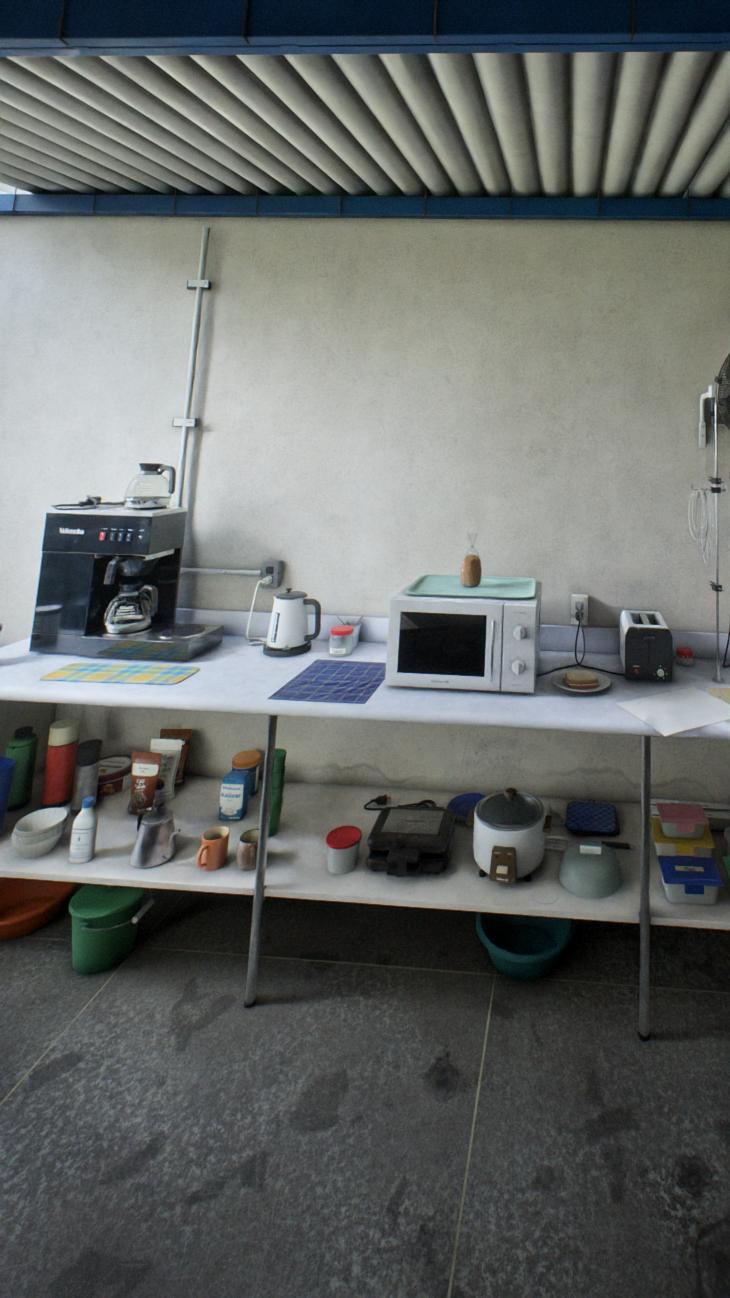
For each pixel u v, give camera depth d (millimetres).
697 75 1678
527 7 1218
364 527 2661
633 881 2007
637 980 2007
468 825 2279
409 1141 1522
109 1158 1468
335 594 2631
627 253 2756
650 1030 1834
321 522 2674
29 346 2852
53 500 2751
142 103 1928
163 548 2433
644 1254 1321
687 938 2188
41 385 2824
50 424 2797
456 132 2153
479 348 2736
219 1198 1396
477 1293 1252
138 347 2822
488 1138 1534
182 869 2000
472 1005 1899
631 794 2467
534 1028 1830
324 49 1276
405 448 2696
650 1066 1727
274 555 2666
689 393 2661
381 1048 1755
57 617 2335
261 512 2694
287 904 2293
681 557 2574
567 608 2573
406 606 2117
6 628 2688
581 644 2534
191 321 2825
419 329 2762
